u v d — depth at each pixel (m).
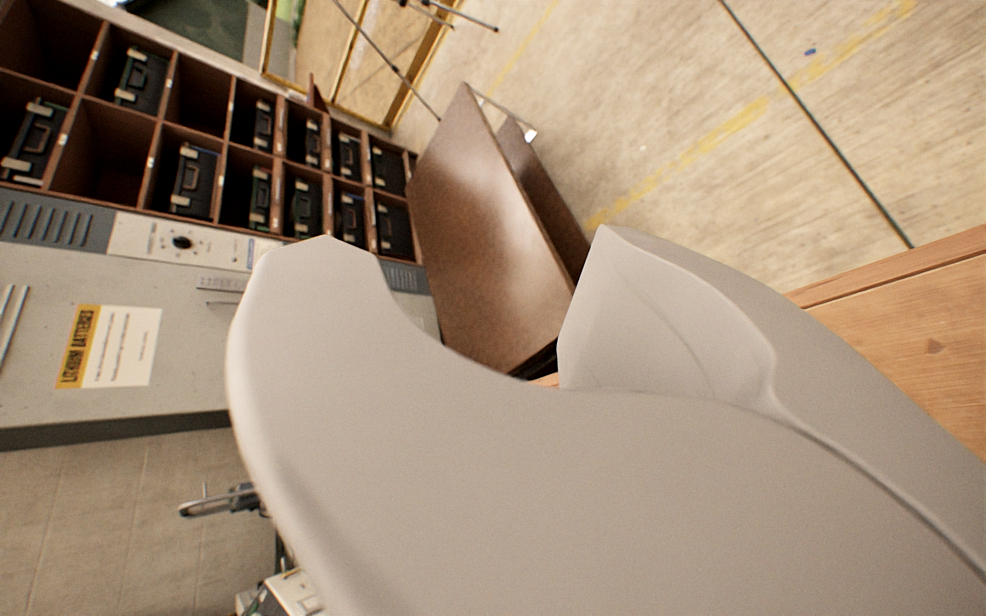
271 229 1.681
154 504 1.391
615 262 0.094
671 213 1.101
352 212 2.104
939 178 0.688
